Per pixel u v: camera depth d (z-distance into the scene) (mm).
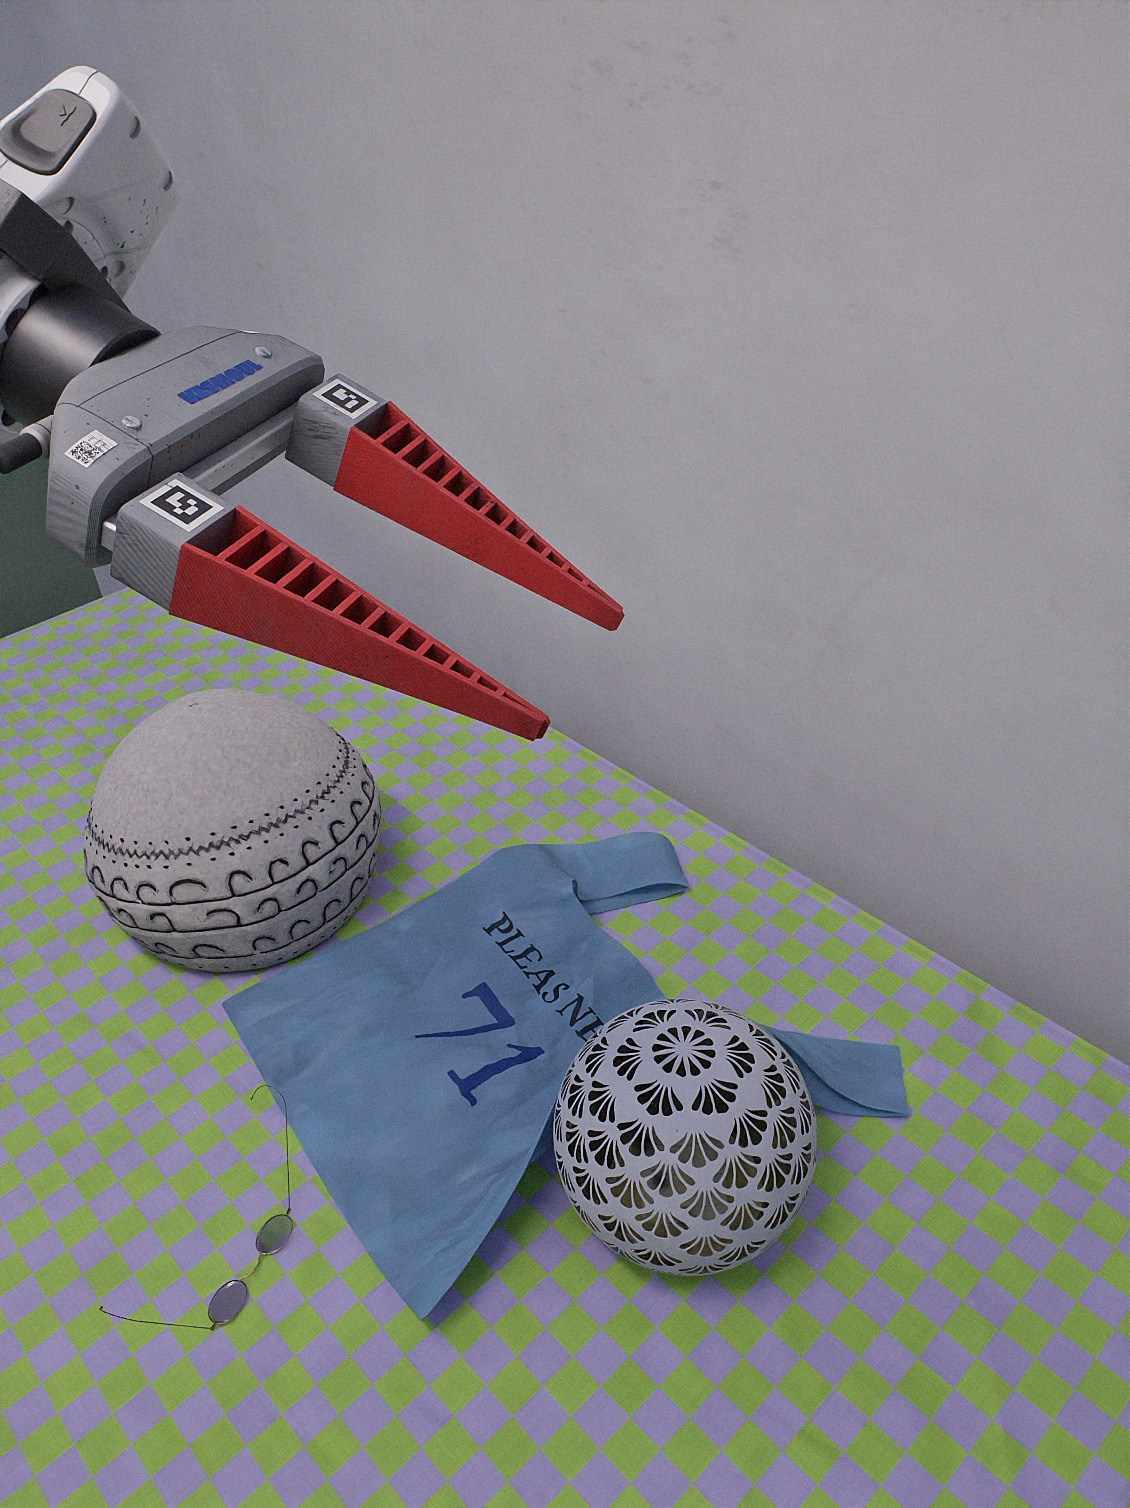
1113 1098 729
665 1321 634
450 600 1325
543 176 913
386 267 1124
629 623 1093
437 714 1117
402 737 1090
